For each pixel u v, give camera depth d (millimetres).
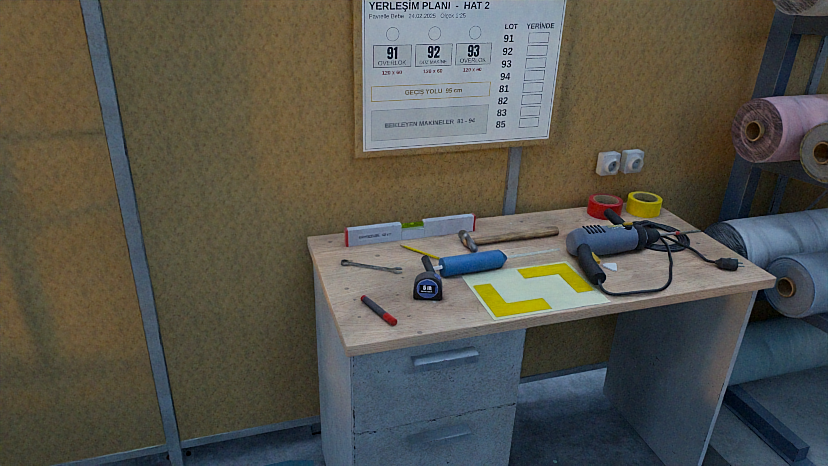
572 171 2073
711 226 2121
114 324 1827
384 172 1872
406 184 1911
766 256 1997
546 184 2065
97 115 1568
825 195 2487
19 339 1762
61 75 1506
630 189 2180
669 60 1997
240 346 1987
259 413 2125
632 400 2361
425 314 1501
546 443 2292
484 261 1672
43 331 1772
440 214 1994
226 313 1921
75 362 1843
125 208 1679
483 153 1944
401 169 1884
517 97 1862
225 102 1647
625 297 1597
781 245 2012
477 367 1543
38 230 1648
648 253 1819
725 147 2225
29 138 1545
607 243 1758
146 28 1516
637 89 2009
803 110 1832
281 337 2018
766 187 2371
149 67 1556
